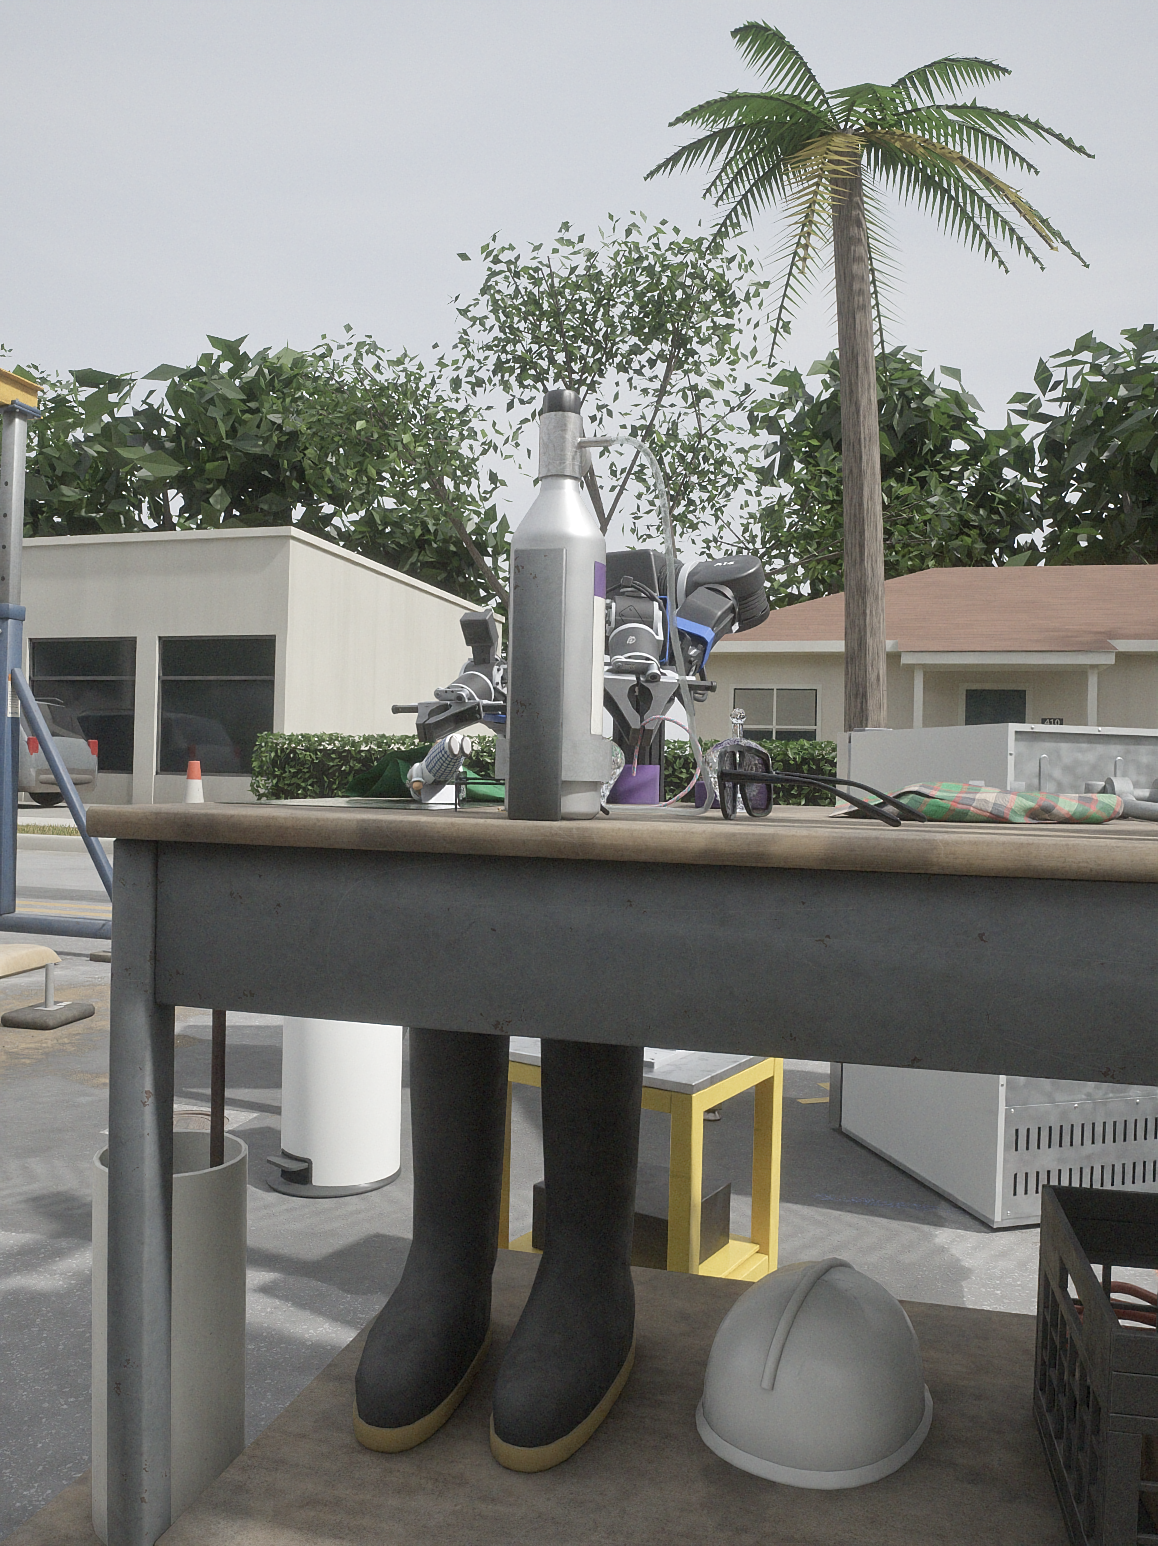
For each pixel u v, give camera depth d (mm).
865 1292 1142
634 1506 1001
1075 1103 2302
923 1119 2517
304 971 893
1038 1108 2279
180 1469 1232
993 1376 1234
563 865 841
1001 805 999
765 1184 1826
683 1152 1590
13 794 5403
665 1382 1215
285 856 899
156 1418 936
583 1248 1200
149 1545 926
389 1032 2475
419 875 870
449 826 837
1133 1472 836
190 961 919
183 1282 1234
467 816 894
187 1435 1236
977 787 1051
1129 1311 1246
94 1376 1258
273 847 901
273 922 901
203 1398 1247
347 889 885
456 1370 1147
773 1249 1833
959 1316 1377
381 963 877
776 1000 801
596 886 835
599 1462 1066
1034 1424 1139
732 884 810
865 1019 785
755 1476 1048
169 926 925
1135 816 1161
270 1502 991
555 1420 1056
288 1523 963
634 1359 1263
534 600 844
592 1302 1172
